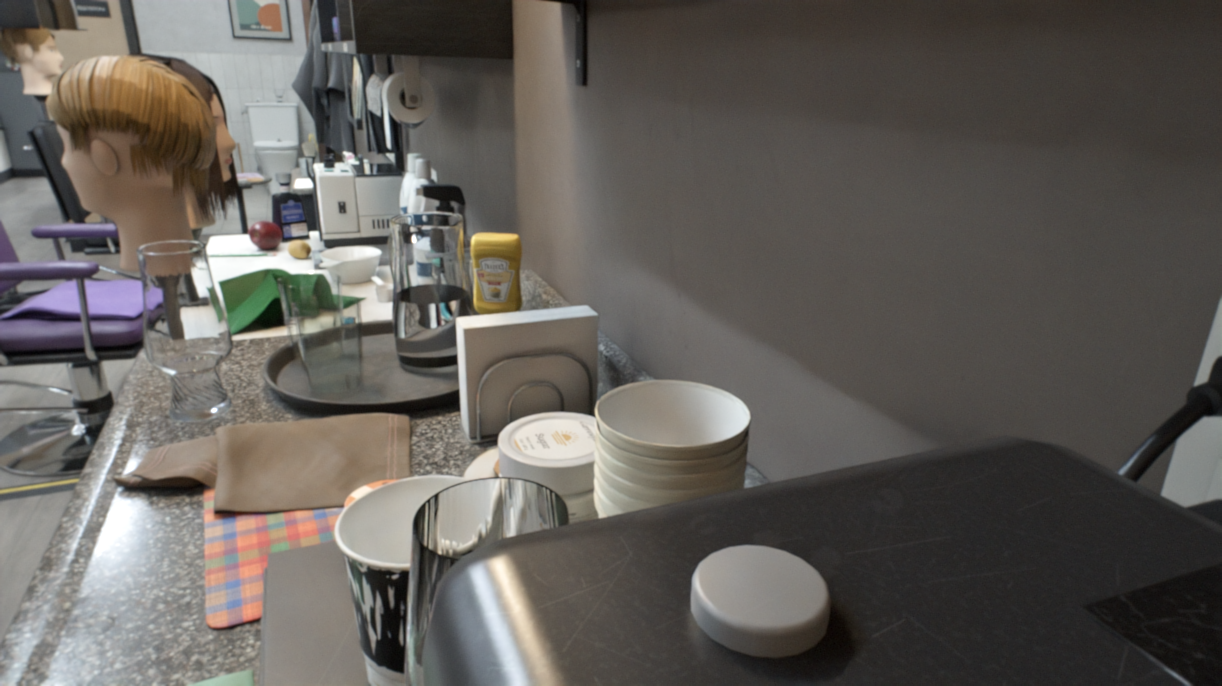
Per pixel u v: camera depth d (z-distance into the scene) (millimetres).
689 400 436
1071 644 98
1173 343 324
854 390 518
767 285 603
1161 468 334
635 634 97
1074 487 135
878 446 502
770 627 94
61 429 2673
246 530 662
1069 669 94
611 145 868
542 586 106
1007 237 393
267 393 931
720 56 630
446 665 102
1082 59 346
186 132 1120
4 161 7498
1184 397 322
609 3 829
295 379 962
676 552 114
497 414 831
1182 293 318
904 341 469
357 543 409
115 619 561
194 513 689
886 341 484
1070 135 355
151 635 546
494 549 116
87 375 2610
